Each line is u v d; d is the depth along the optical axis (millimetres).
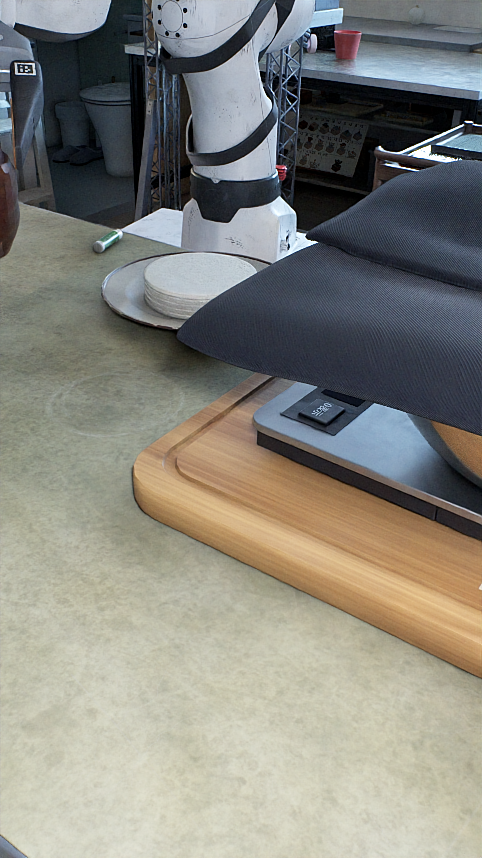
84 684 335
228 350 311
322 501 411
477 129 2542
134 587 383
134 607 372
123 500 440
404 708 329
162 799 292
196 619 367
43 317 634
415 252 369
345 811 290
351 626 366
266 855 276
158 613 370
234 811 289
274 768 304
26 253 751
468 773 304
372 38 3746
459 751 312
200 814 288
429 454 410
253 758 307
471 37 3734
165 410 520
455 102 2779
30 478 455
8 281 693
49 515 427
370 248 372
